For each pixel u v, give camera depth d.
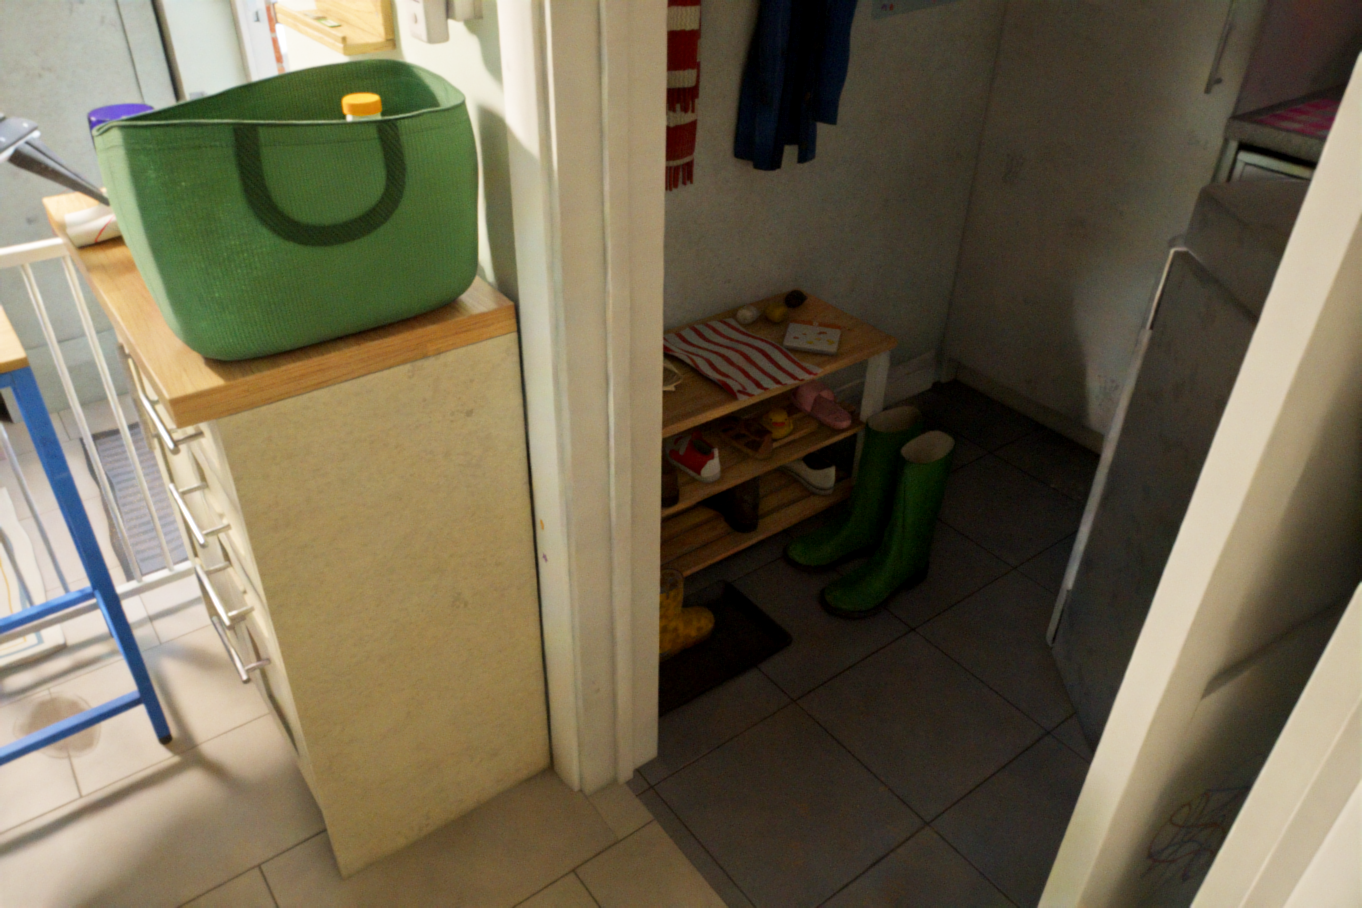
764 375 2.000
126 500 2.380
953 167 2.539
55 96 2.340
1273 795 0.740
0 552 2.216
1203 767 0.986
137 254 1.074
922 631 2.079
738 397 1.925
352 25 1.420
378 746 1.494
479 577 1.460
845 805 1.721
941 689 1.946
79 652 1.984
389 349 1.199
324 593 1.306
